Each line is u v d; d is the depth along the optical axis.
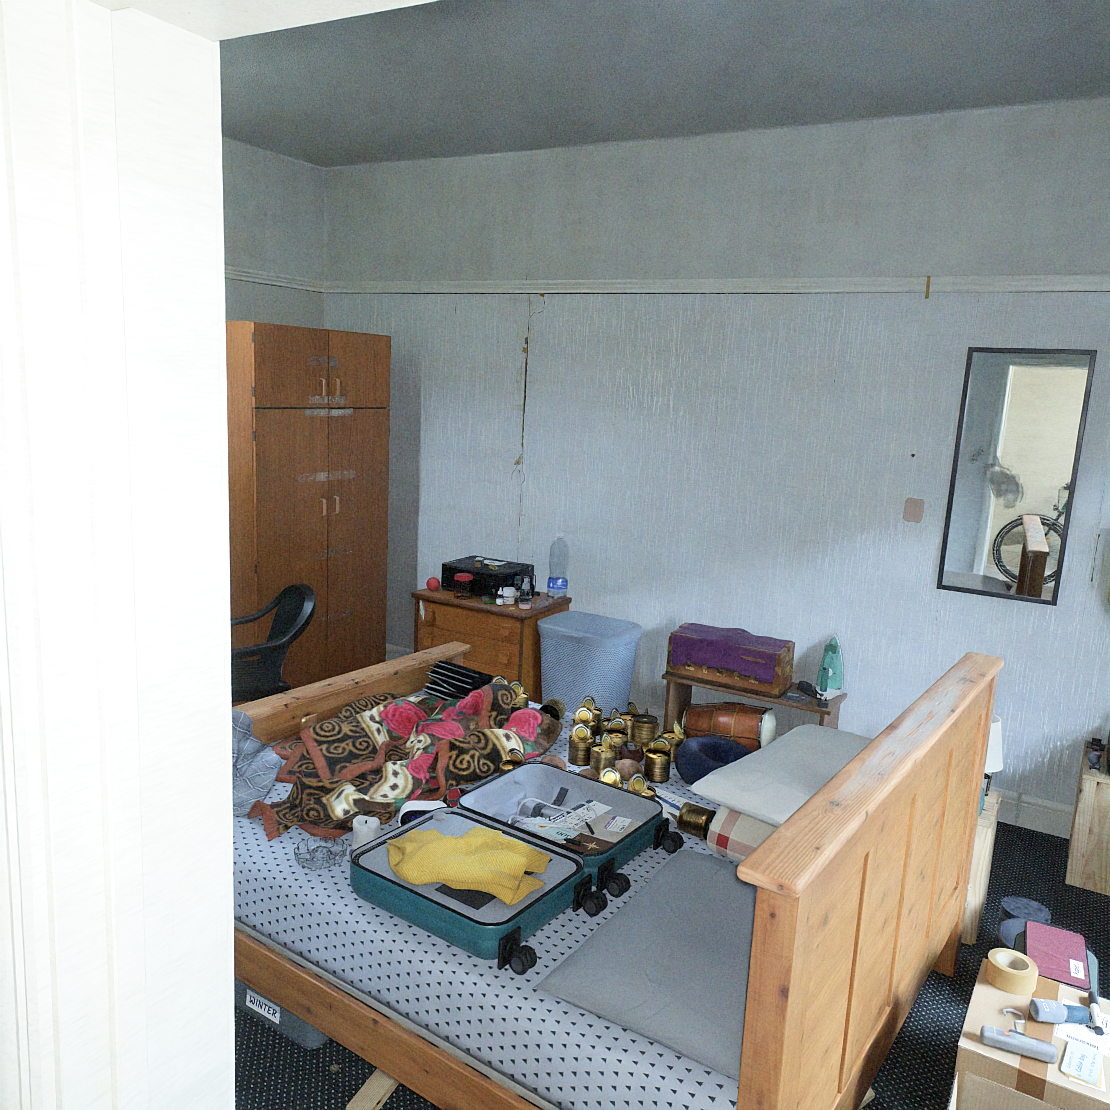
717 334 4.314
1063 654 3.778
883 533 4.063
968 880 2.869
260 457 4.272
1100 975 2.943
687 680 4.275
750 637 4.234
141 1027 0.833
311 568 4.651
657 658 4.698
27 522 0.703
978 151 3.689
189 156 0.768
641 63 3.333
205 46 0.767
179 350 0.784
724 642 4.163
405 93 3.840
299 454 4.477
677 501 4.527
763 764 2.594
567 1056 1.852
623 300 4.526
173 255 0.767
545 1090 1.896
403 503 5.386
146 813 0.820
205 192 0.785
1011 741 3.920
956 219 3.758
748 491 4.342
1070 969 2.196
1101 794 3.387
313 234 5.340
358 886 2.220
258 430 4.241
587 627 4.180
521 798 2.753
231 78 3.775
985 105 3.627
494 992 1.966
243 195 4.891
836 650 4.141
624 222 4.469
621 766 2.994
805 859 1.516
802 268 4.083
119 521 0.744
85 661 0.749
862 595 4.145
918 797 2.132
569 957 1.969
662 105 3.818
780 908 1.490
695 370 4.391
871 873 1.870
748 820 2.543
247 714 3.076
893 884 2.090
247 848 2.479
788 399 4.191
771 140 4.077
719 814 2.583
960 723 2.420
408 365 5.232
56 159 0.676
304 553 4.595
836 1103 1.909
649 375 4.511
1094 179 3.513
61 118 0.675
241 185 4.872
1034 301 3.661
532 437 4.890
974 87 3.425
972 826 2.795
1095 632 3.711
